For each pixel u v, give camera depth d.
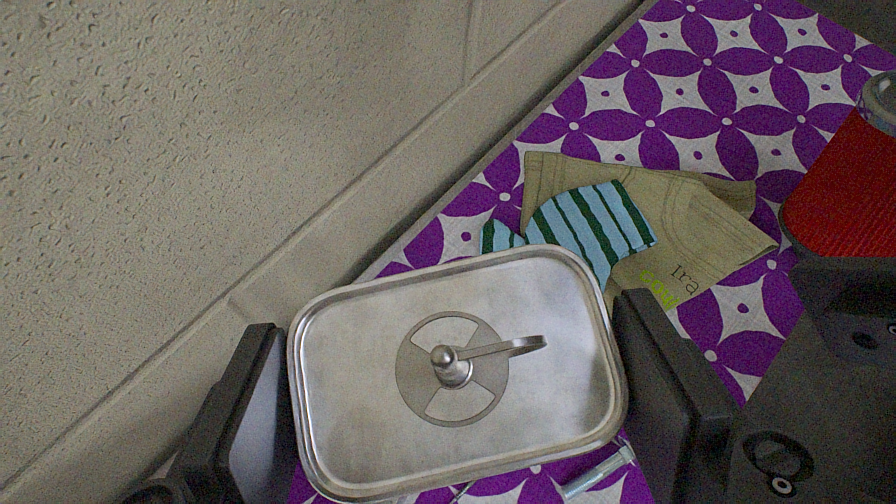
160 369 0.285
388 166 0.341
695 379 0.090
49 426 0.243
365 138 0.295
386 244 0.432
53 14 0.134
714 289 0.394
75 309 0.207
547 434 0.113
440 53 0.298
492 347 0.091
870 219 0.332
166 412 0.323
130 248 0.209
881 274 0.118
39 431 0.240
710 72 0.477
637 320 0.107
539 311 0.120
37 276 0.183
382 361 0.119
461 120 0.385
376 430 0.115
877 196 0.321
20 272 0.177
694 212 0.404
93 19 0.142
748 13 0.508
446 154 0.406
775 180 0.434
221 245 0.255
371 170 0.326
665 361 0.096
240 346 0.110
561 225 0.393
